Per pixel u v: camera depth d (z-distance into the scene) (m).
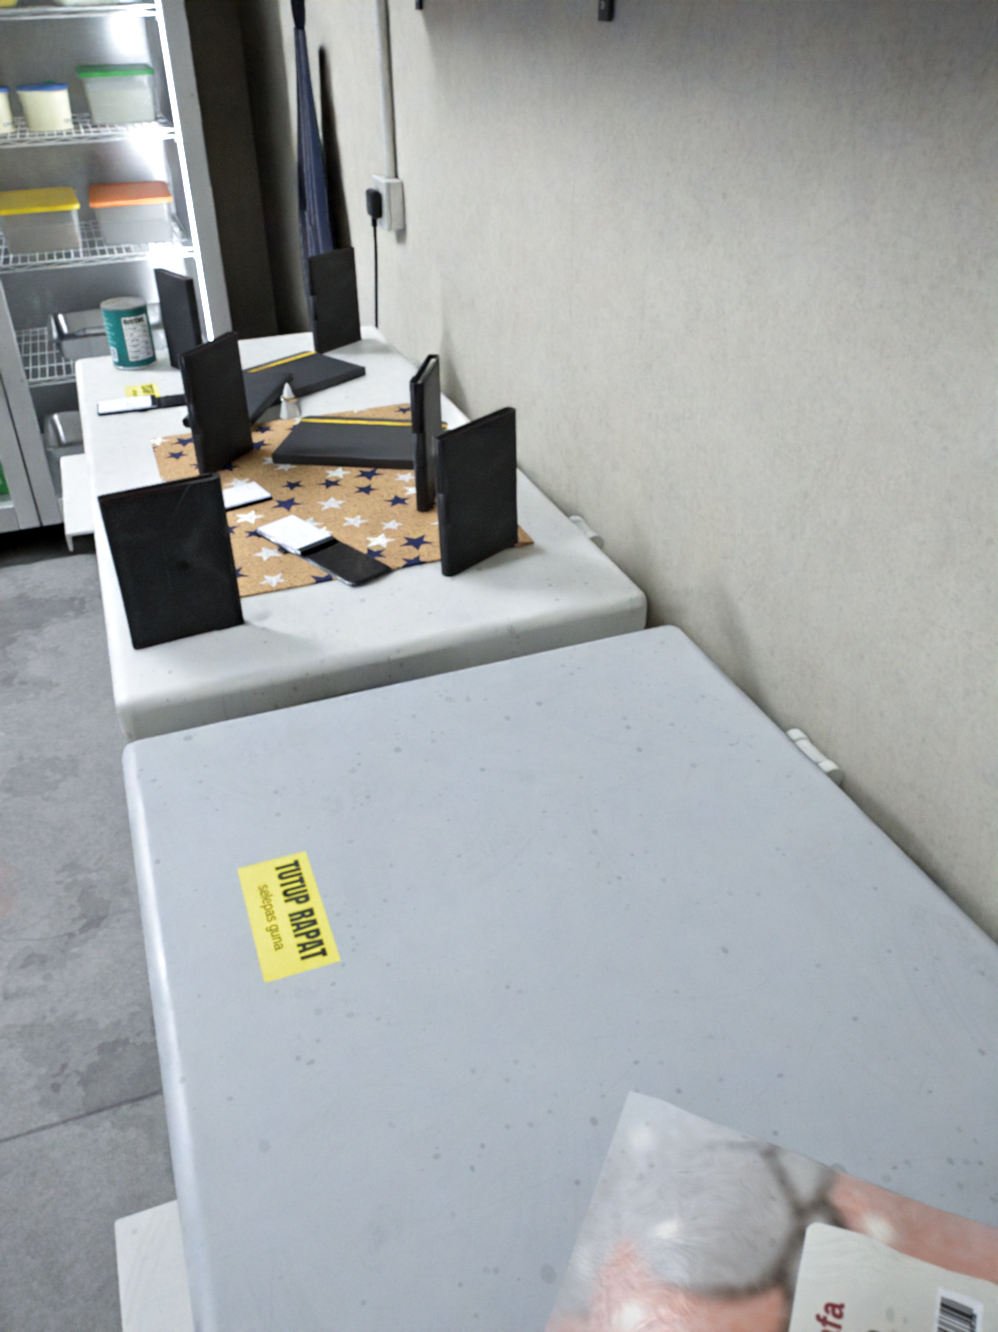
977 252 0.701
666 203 1.060
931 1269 0.452
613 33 1.088
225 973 0.676
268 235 3.378
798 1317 0.436
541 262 1.383
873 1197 0.486
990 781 0.793
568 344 1.356
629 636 1.013
